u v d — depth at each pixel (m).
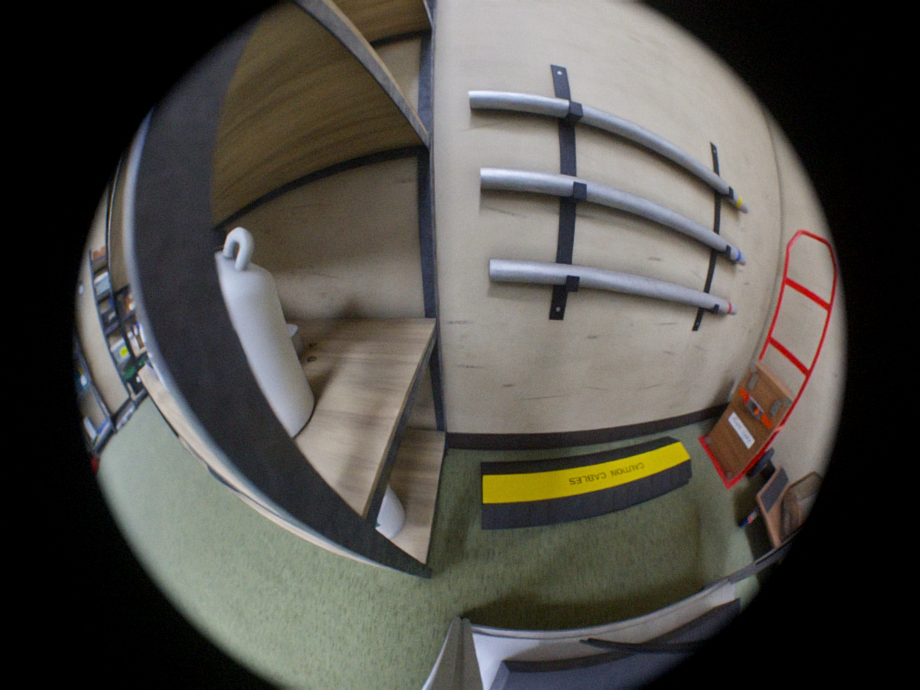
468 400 0.694
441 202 0.427
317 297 0.556
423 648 0.177
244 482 0.060
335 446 0.217
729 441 0.430
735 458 0.359
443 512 0.587
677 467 0.495
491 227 0.448
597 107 0.251
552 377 0.629
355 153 0.332
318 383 0.319
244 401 0.061
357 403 0.284
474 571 0.409
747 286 0.355
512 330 0.566
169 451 0.402
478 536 0.511
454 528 0.537
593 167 0.343
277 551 0.340
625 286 0.421
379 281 0.526
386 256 0.494
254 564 0.252
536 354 0.595
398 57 0.210
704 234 0.303
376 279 0.524
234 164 0.157
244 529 0.348
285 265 0.509
